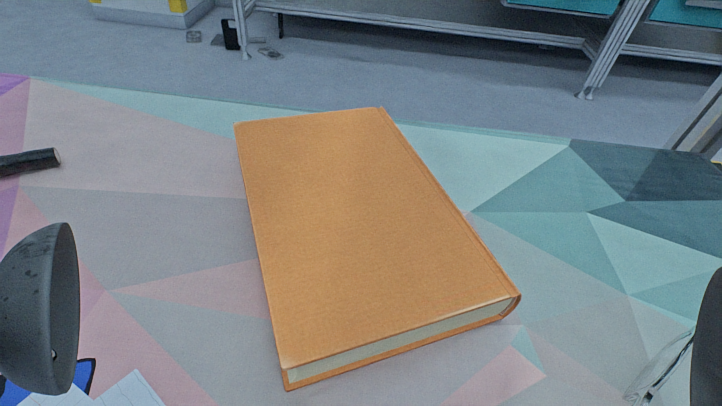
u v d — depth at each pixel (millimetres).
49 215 269
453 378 211
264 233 233
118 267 243
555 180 355
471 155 372
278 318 193
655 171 382
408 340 215
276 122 325
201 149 340
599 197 342
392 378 208
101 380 194
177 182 306
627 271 281
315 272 216
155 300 229
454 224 254
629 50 1926
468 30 1911
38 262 74
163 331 215
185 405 189
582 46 1911
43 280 73
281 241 230
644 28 2113
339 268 219
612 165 382
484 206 319
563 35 1890
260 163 283
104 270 241
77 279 105
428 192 276
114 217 273
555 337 235
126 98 390
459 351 223
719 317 96
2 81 392
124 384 192
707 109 466
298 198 259
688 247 305
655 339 241
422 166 301
